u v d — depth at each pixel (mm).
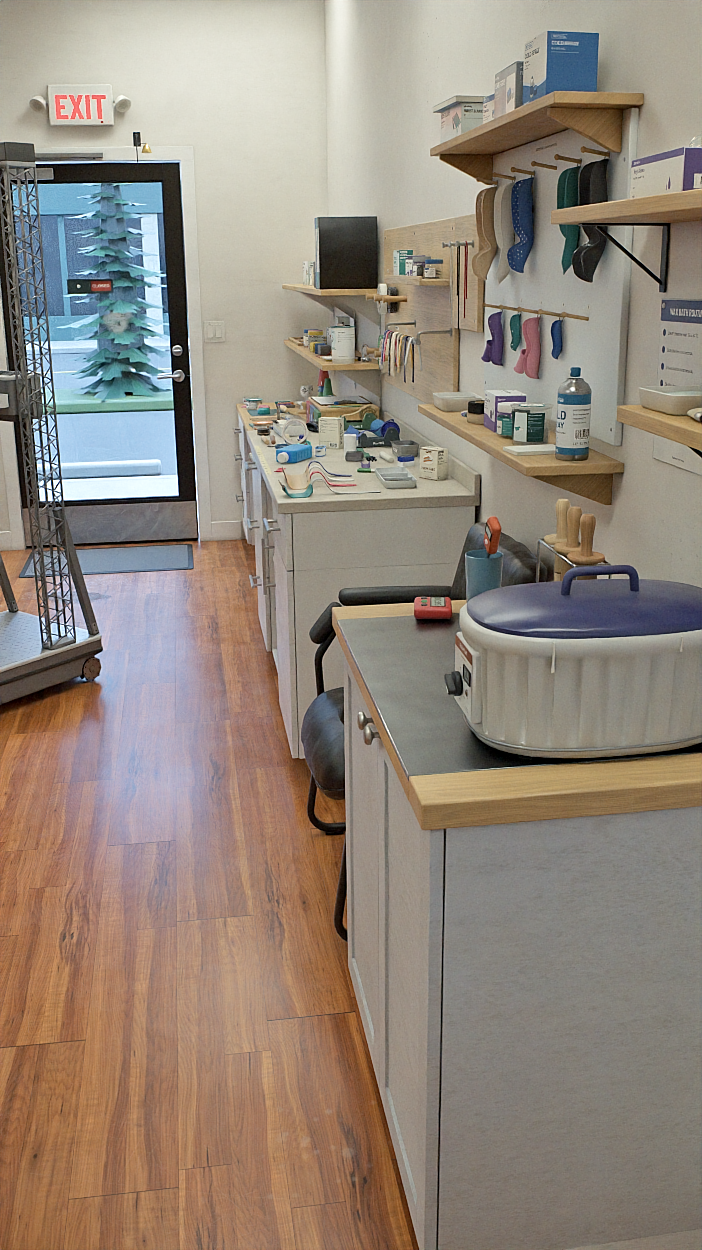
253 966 2593
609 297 2168
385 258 4444
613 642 1417
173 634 4949
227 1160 2020
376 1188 1954
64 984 2531
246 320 6285
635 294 2085
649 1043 1568
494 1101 1557
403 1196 1935
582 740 1461
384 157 4451
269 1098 2174
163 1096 2181
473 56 3075
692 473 1895
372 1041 2054
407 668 1835
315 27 5878
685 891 1497
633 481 2151
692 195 1416
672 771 1452
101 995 2492
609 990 1528
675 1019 1562
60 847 3137
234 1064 2270
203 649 4751
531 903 1466
